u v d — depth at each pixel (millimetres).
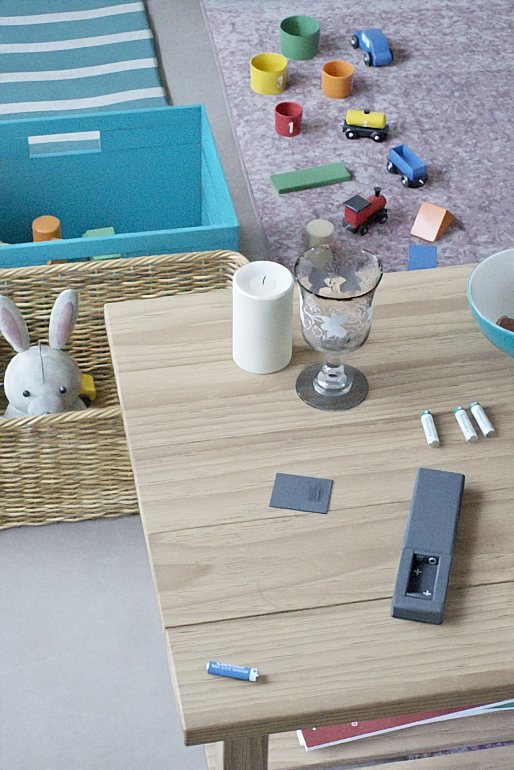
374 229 2639
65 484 2141
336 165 2741
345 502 1655
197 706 1479
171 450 1703
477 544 1618
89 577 2131
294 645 1528
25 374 2109
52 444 2080
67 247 2261
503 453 1706
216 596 1568
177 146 2529
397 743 1800
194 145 2534
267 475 1679
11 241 2588
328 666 1512
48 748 1947
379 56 2946
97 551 2162
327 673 1506
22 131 2464
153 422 1731
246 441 1713
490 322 1743
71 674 2022
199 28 3061
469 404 1756
